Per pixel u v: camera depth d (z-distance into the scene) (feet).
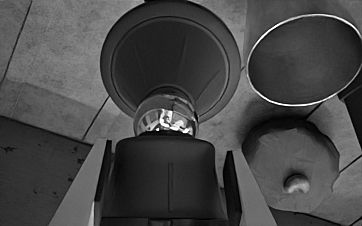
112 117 1.998
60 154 2.010
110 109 1.963
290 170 1.870
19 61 1.772
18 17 1.643
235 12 1.643
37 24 1.654
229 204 0.520
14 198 1.781
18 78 1.832
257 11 1.357
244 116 2.022
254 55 1.521
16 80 1.839
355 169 2.288
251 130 1.989
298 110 2.001
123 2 1.607
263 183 1.942
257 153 1.876
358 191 2.440
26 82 1.861
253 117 2.027
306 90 1.494
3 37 1.703
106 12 1.635
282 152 1.842
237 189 0.509
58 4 1.608
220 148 2.172
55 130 2.065
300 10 1.240
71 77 1.846
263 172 1.905
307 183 1.845
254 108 1.987
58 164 1.974
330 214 2.595
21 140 1.957
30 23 1.650
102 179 0.497
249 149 1.928
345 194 2.458
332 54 1.498
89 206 0.454
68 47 1.741
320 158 1.847
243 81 1.863
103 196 0.502
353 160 2.253
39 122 2.027
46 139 2.023
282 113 2.012
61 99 1.931
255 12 1.367
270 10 1.297
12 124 1.984
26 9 1.620
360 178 2.359
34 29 1.669
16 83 1.851
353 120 1.698
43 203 1.828
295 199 1.962
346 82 1.408
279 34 1.641
